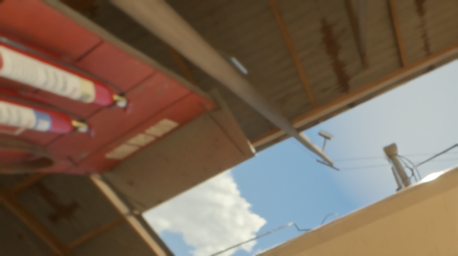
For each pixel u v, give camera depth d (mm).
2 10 552
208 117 1319
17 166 1015
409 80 1829
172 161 1442
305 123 1867
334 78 1791
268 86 1777
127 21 1518
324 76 1784
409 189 502
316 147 2684
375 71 1806
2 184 2316
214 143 1393
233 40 1621
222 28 1591
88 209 2398
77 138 1049
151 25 648
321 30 1644
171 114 1155
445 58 1815
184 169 1469
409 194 469
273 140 1950
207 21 1563
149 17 630
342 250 583
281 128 1742
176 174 1485
